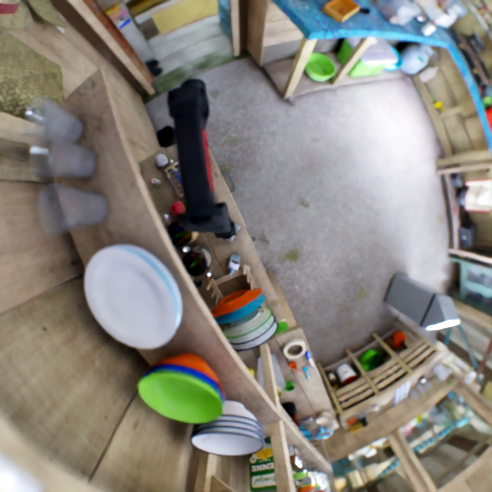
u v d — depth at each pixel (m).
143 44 1.038
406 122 1.372
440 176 1.476
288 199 1.568
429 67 0.913
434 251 1.659
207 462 0.263
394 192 1.538
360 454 1.513
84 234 0.274
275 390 0.522
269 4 0.592
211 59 1.292
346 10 0.494
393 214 1.582
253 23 0.857
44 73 0.181
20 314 0.162
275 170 1.521
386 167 1.491
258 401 0.350
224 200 0.754
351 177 1.522
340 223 1.605
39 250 0.244
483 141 0.815
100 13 0.394
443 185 1.496
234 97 1.388
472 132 0.904
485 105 0.520
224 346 0.314
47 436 0.091
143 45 1.050
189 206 0.301
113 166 0.253
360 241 1.637
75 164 0.249
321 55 1.117
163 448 0.264
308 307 1.764
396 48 1.073
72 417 0.152
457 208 1.394
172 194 0.747
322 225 1.609
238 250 0.793
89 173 0.254
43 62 0.168
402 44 0.976
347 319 1.804
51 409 0.128
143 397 0.239
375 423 1.078
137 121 1.068
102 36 0.527
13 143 0.190
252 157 1.501
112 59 0.761
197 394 0.289
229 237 0.706
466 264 1.365
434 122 1.314
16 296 0.166
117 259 0.239
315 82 1.274
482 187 0.868
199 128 0.268
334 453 0.984
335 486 0.521
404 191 1.532
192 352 0.318
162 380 0.279
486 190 0.823
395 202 1.557
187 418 0.255
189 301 0.296
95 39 0.526
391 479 0.570
